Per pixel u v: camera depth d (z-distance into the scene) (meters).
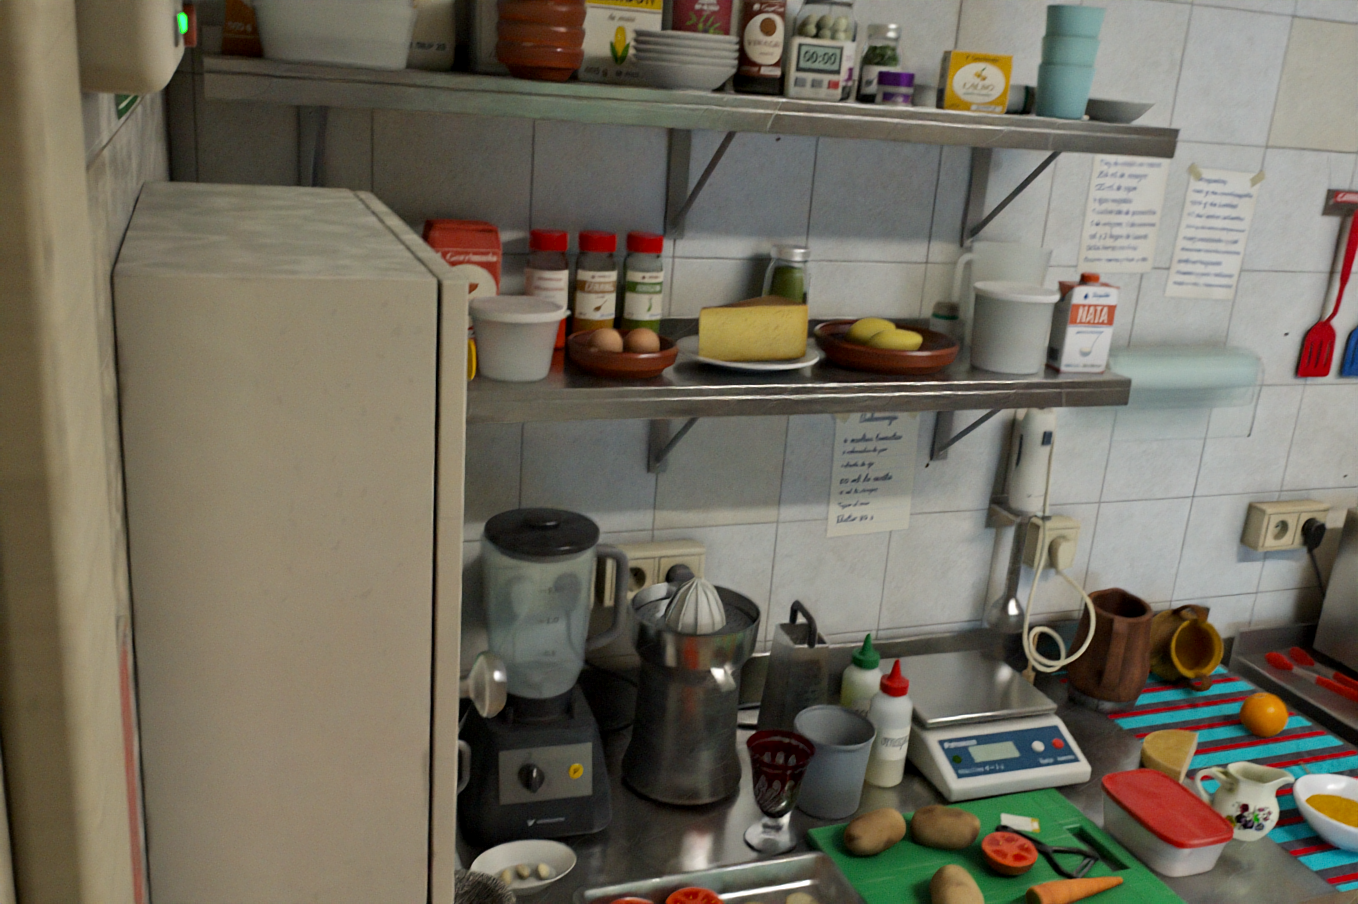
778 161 1.735
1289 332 2.171
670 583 1.772
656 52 1.389
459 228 1.522
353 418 0.531
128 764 0.444
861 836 1.579
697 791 1.690
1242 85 1.975
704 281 1.750
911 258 1.858
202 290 0.494
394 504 0.550
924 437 1.965
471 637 1.791
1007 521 2.072
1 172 0.171
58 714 0.197
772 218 1.758
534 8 1.315
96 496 0.221
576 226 1.661
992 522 2.061
